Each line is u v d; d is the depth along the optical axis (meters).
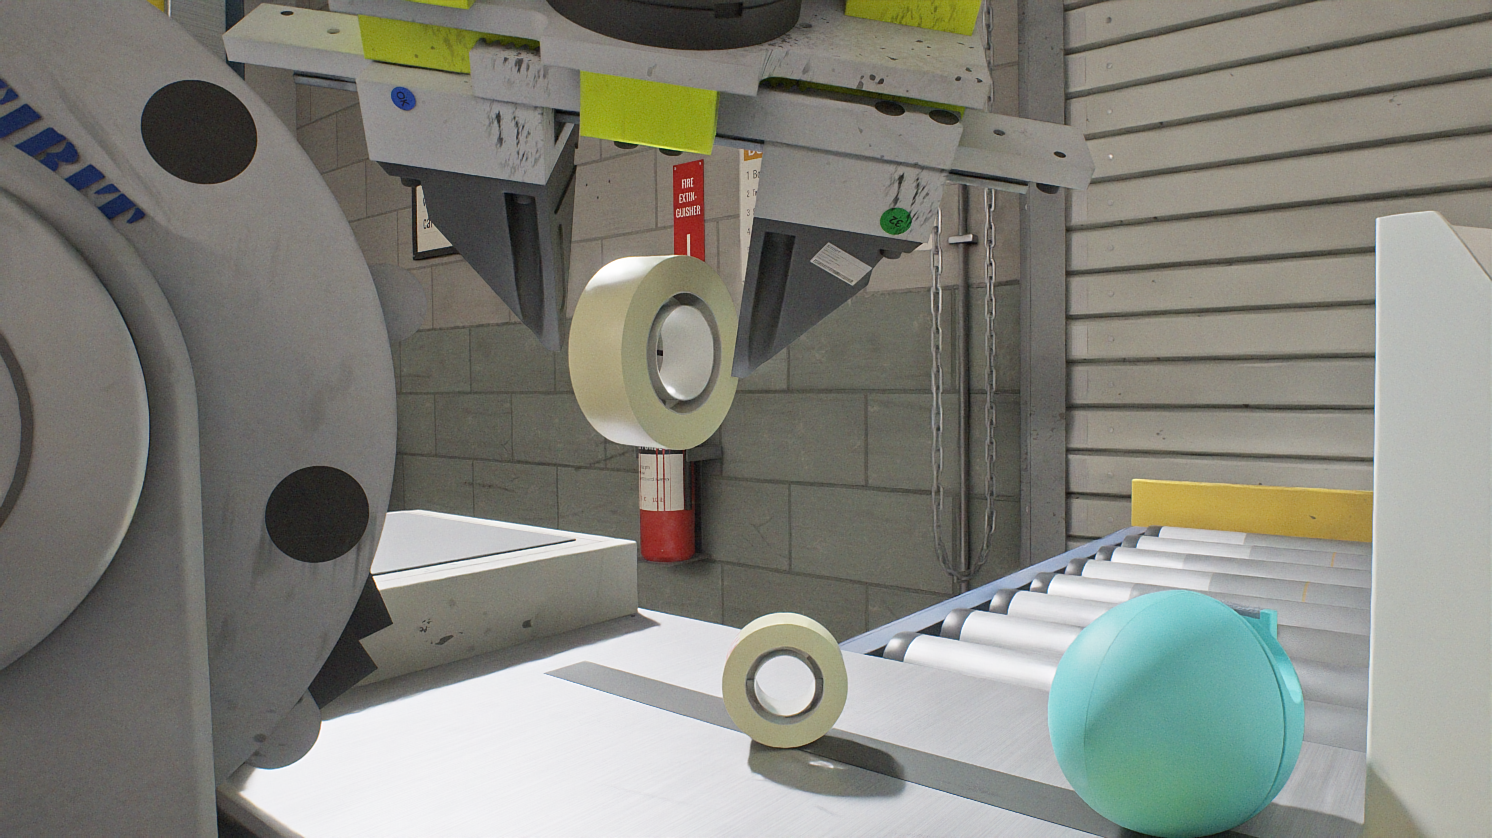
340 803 0.353
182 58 0.078
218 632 0.081
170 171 0.078
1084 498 1.601
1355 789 0.351
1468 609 0.248
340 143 3.312
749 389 2.152
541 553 0.606
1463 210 1.245
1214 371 1.457
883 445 1.931
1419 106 1.271
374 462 0.088
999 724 0.429
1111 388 1.561
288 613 0.084
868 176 0.211
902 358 1.895
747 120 0.203
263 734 0.083
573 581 0.607
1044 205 1.598
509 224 0.234
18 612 0.065
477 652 0.551
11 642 0.065
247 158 0.081
